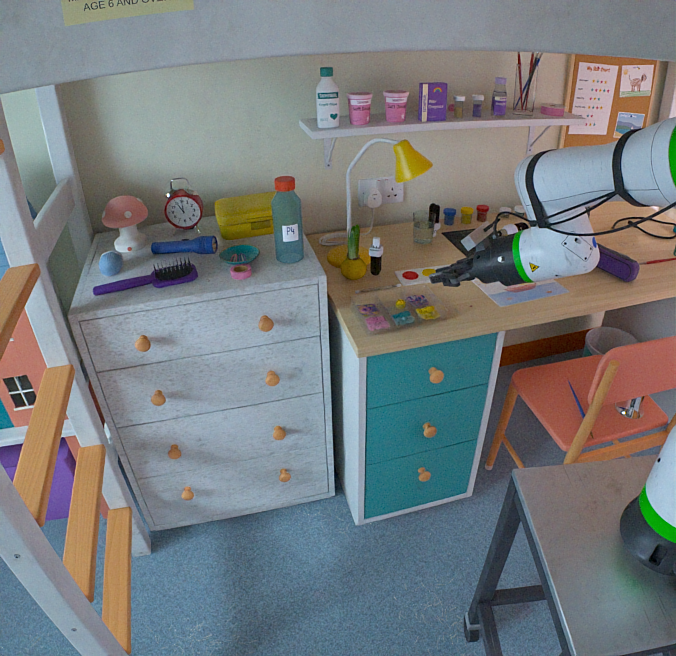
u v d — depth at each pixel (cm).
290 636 122.5
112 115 129.4
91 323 106.6
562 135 164.0
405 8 44.5
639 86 160.5
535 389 140.3
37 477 78.1
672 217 183.0
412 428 129.6
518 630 120.3
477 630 115.5
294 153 147.9
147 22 40.0
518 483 84.9
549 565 71.2
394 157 156.0
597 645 59.9
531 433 180.0
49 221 107.7
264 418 132.3
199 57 42.6
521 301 122.1
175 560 141.6
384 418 125.1
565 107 145.8
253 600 131.2
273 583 135.6
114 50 40.4
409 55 140.5
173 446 129.3
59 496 147.5
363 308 119.1
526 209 90.1
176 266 117.3
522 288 127.3
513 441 177.3
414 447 133.7
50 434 86.6
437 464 140.1
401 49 46.6
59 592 73.3
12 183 83.3
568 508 79.6
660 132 58.0
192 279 114.2
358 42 45.2
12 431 130.5
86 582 86.6
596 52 50.9
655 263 138.0
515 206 166.6
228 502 145.8
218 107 135.8
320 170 152.5
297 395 131.0
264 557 142.7
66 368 102.8
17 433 129.9
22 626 121.0
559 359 215.1
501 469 167.0
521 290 126.5
